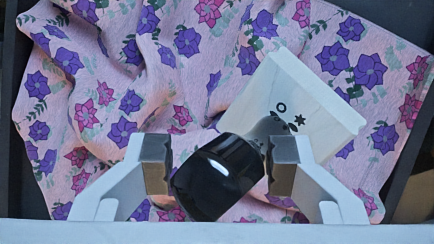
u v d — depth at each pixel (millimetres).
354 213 113
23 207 488
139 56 387
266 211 390
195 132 375
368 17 365
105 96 395
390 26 364
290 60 174
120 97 367
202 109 406
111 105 393
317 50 374
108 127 357
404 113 366
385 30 363
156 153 134
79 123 360
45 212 486
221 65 390
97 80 389
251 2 359
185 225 101
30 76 417
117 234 98
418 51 359
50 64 420
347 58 371
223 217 379
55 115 435
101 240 96
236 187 123
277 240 96
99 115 379
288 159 132
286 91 168
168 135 141
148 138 140
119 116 354
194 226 100
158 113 398
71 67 369
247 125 186
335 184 122
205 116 391
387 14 362
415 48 361
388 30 365
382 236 98
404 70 366
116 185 122
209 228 100
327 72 378
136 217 420
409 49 361
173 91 369
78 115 360
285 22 357
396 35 363
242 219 389
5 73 407
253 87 176
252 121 183
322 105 160
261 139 155
